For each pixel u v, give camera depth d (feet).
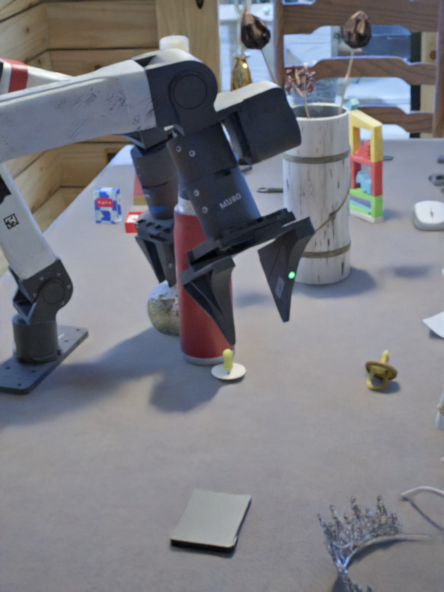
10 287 6.004
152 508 3.971
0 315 5.680
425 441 4.285
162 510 3.956
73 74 13.712
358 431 4.387
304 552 3.675
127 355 5.163
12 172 12.568
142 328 5.437
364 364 4.928
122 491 4.087
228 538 3.729
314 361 4.986
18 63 4.703
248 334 5.297
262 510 3.917
